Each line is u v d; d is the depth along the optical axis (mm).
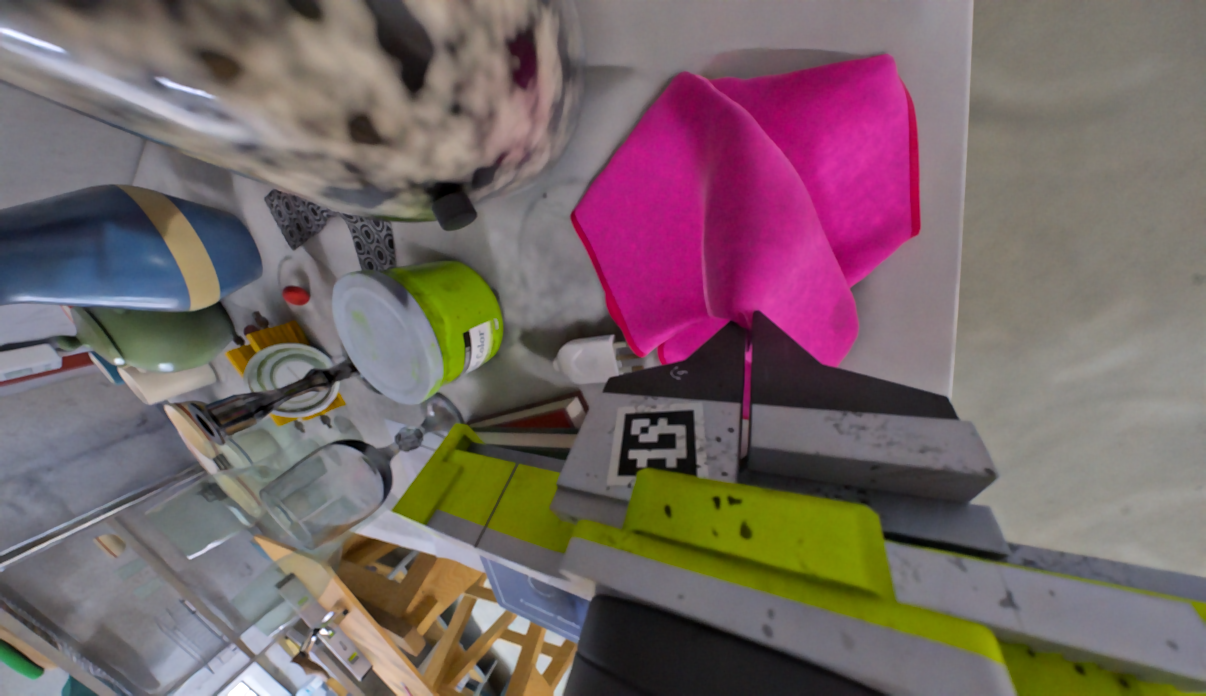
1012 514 815
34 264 238
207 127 75
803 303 138
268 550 1101
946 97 121
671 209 174
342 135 87
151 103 67
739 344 97
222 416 247
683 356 209
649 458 67
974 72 546
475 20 85
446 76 88
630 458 68
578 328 234
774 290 120
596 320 225
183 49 61
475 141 107
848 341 153
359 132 88
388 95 84
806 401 69
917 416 60
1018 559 51
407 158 100
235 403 256
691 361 93
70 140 333
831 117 124
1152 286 565
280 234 331
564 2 119
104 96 64
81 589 1564
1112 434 672
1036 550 51
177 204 301
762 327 104
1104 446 685
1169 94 477
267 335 380
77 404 1623
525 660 1419
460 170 114
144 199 280
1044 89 523
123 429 1742
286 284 367
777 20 130
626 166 168
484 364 289
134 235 270
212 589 1955
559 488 70
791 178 120
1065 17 485
